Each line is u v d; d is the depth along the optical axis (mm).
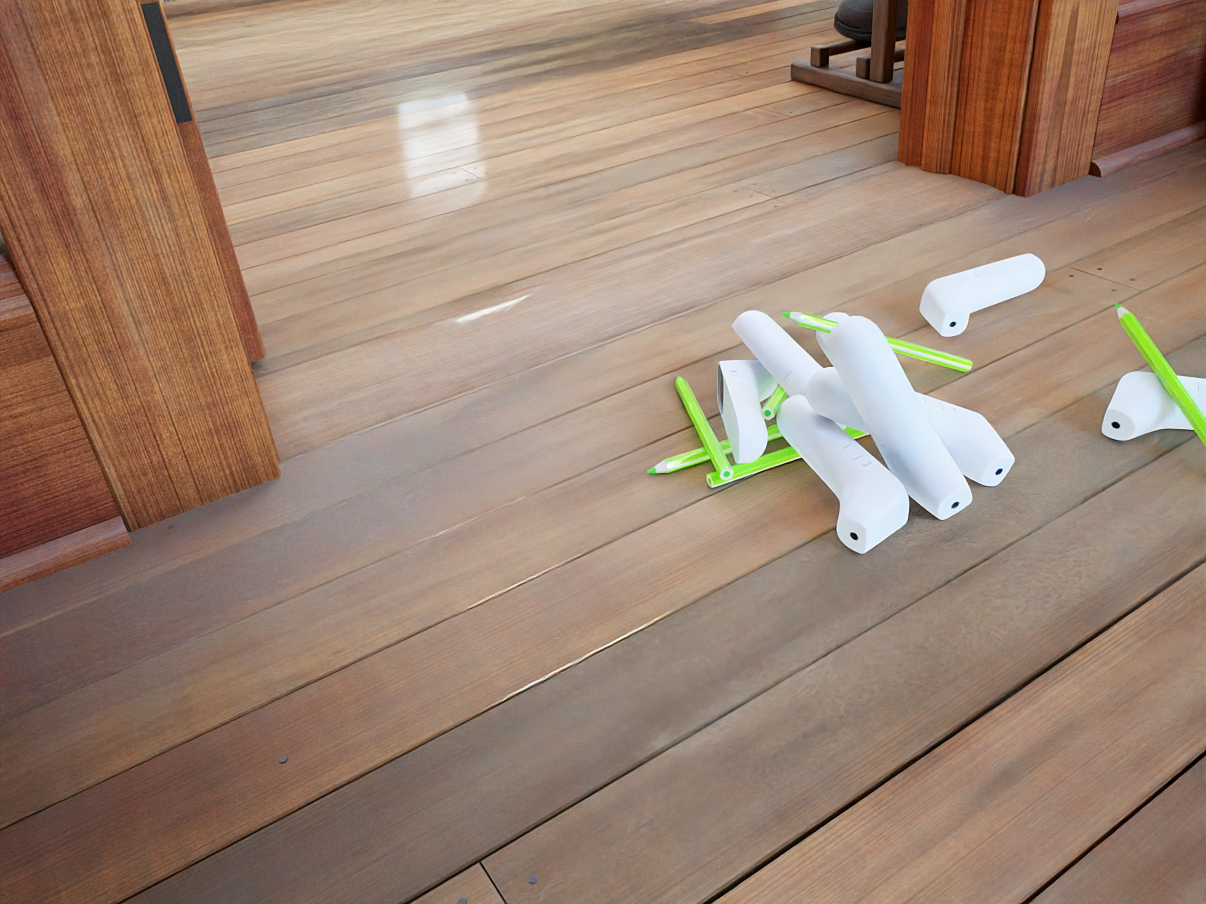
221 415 731
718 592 631
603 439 790
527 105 1676
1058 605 599
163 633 636
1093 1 1078
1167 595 600
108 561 704
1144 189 1154
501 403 849
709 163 1352
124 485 713
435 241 1179
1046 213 1115
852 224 1114
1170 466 707
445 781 523
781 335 786
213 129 1693
